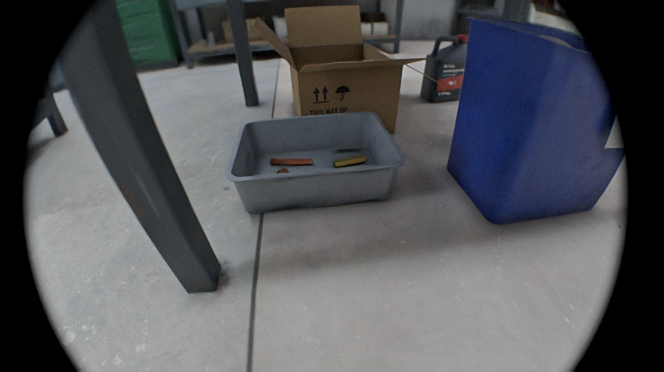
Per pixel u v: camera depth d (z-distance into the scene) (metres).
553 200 0.555
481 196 0.613
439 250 0.547
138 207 0.343
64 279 0.502
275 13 2.288
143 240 0.594
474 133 0.605
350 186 0.624
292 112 1.150
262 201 0.624
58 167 0.892
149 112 0.314
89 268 0.529
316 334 0.425
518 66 0.430
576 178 0.514
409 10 2.379
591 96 0.376
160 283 0.503
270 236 0.594
